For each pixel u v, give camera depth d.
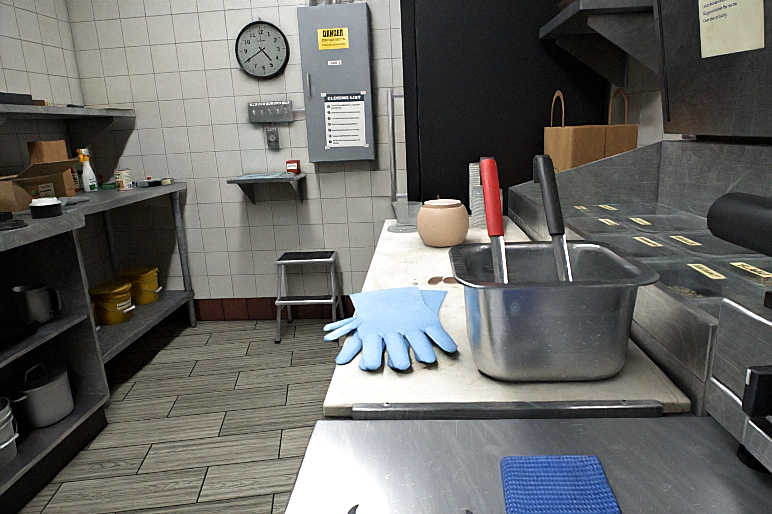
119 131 2.911
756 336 0.300
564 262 0.524
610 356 0.433
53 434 1.743
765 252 0.238
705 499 0.303
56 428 1.780
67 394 1.855
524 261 0.545
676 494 0.309
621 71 1.562
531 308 0.422
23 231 1.544
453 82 1.713
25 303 1.787
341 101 2.675
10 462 1.595
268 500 1.592
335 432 0.392
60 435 1.736
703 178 1.034
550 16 1.640
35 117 2.382
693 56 1.017
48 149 2.220
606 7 1.195
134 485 1.687
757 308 0.310
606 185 1.244
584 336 0.427
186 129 2.883
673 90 1.123
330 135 2.724
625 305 0.418
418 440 0.377
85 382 1.993
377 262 0.886
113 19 2.753
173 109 2.858
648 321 0.499
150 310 2.712
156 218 3.031
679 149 1.127
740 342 0.315
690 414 0.413
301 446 1.862
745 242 0.250
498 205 0.559
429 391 0.447
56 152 2.266
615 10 1.222
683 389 0.433
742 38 0.856
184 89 2.826
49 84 2.608
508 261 0.546
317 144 2.741
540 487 0.305
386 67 2.727
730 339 0.325
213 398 2.234
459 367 0.488
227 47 2.753
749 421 0.303
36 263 1.874
